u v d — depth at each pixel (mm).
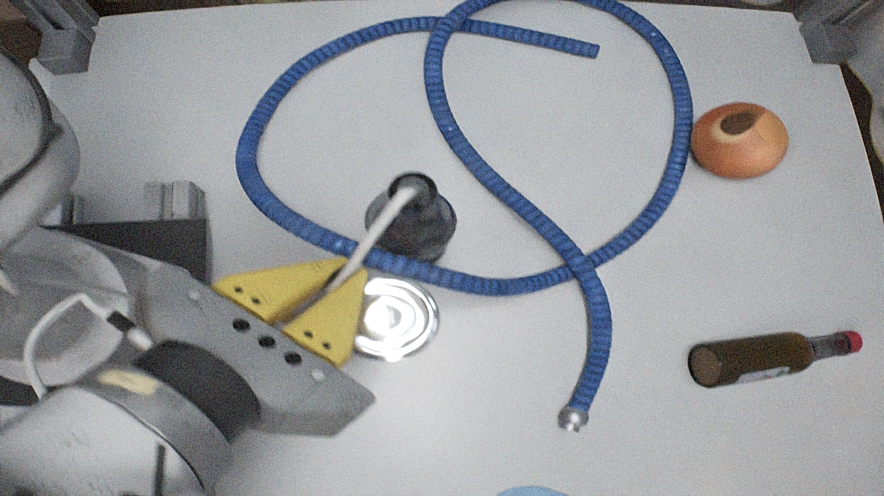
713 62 583
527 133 550
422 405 492
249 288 307
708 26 593
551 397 500
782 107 577
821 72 591
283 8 565
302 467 474
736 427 503
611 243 517
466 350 504
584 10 585
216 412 237
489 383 500
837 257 545
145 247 460
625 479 488
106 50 544
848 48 560
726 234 542
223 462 230
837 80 591
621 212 540
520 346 508
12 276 262
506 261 523
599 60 573
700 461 495
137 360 247
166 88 539
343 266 357
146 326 273
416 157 539
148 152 524
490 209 532
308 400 264
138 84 538
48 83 536
